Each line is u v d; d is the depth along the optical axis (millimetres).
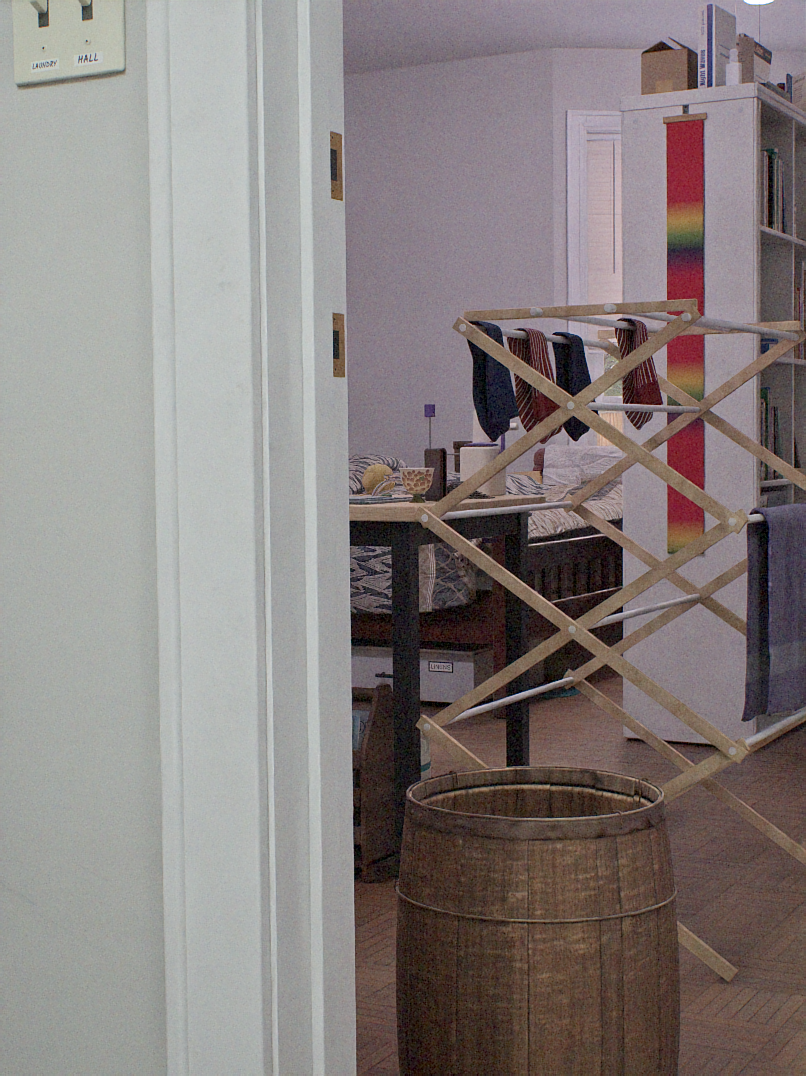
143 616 1411
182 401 1361
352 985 1486
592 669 3452
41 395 1450
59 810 1466
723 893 3211
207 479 1354
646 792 1974
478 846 1813
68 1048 1476
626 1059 1816
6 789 1493
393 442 8469
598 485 3424
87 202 1416
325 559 1400
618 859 1811
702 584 4721
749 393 4628
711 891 3226
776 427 4835
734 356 4642
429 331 8340
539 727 5103
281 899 1371
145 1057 1436
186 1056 1391
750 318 4615
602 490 6516
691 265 4678
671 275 4706
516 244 8093
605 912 1801
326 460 1399
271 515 1349
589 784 2059
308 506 1389
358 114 8462
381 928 3005
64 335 1435
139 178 1389
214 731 1364
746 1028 2473
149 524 1403
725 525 2657
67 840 1463
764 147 4948
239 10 1315
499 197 8122
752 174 4591
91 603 1437
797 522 2895
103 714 1437
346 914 1464
